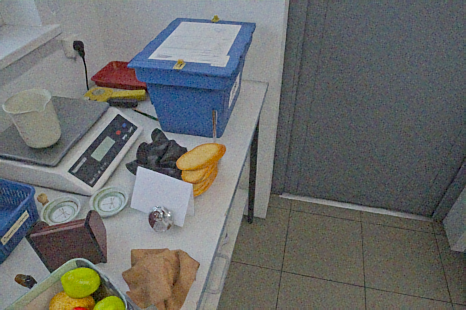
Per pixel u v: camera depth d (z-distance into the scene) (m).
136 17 1.280
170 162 0.869
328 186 1.891
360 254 1.685
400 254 1.681
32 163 0.836
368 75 1.428
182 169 0.790
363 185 1.826
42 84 1.090
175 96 0.958
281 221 1.852
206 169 0.823
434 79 1.369
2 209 0.817
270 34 1.205
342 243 1.737
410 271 1.605
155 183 0.781
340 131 1.641
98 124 0.967
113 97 1.185
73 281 0.512
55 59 1.131
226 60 0.907
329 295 1.519
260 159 1.600
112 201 0.835
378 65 1.390
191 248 0.742
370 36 1.323
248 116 1.141
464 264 1.628
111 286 0.534
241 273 1.609
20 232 0.764
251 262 1.656
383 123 1.557
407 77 1.392
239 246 1.728
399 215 1.873
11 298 0.645
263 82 1.325
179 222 0.765
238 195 1.681
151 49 0.968
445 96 1.403
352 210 1.909
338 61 1.420
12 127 0.918
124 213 0.817
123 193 0.845
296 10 1.310
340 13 1.295
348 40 1.354
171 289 0.601
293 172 1.882
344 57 1.403
